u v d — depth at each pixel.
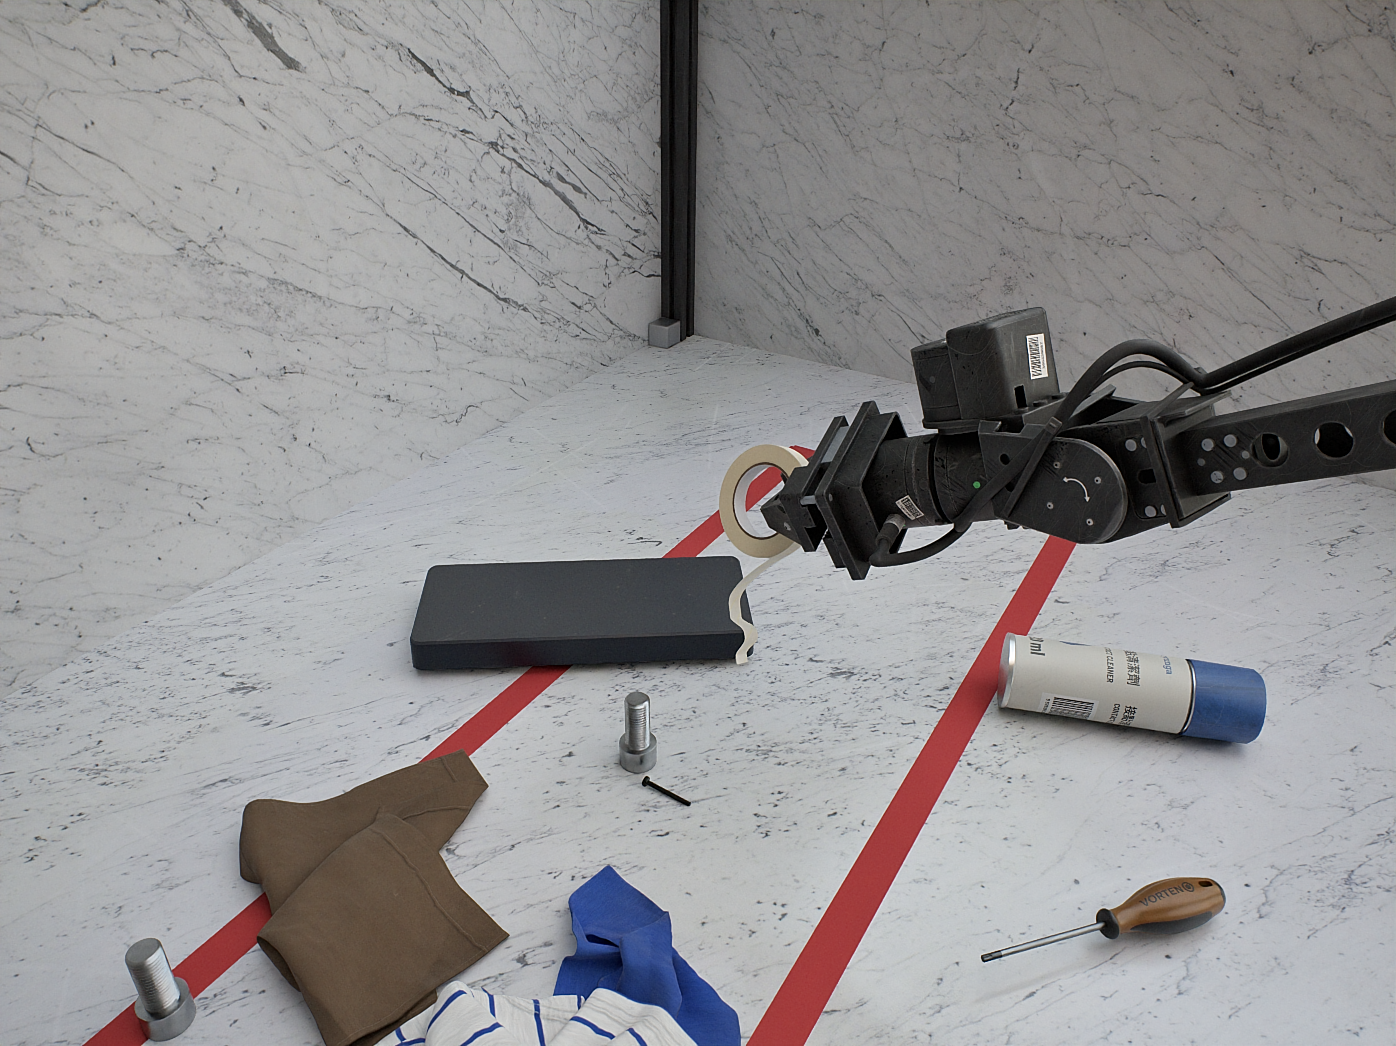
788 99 1.422
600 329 1.511
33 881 0.718
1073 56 1.217
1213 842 0.760
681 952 0.675
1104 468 0.500
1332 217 1.152
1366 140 1.106
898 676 0.924
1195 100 1.172
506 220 1.270
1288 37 1.103
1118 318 1.320
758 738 0.852
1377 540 1.138
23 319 0.815
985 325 0.551
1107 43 1.193
